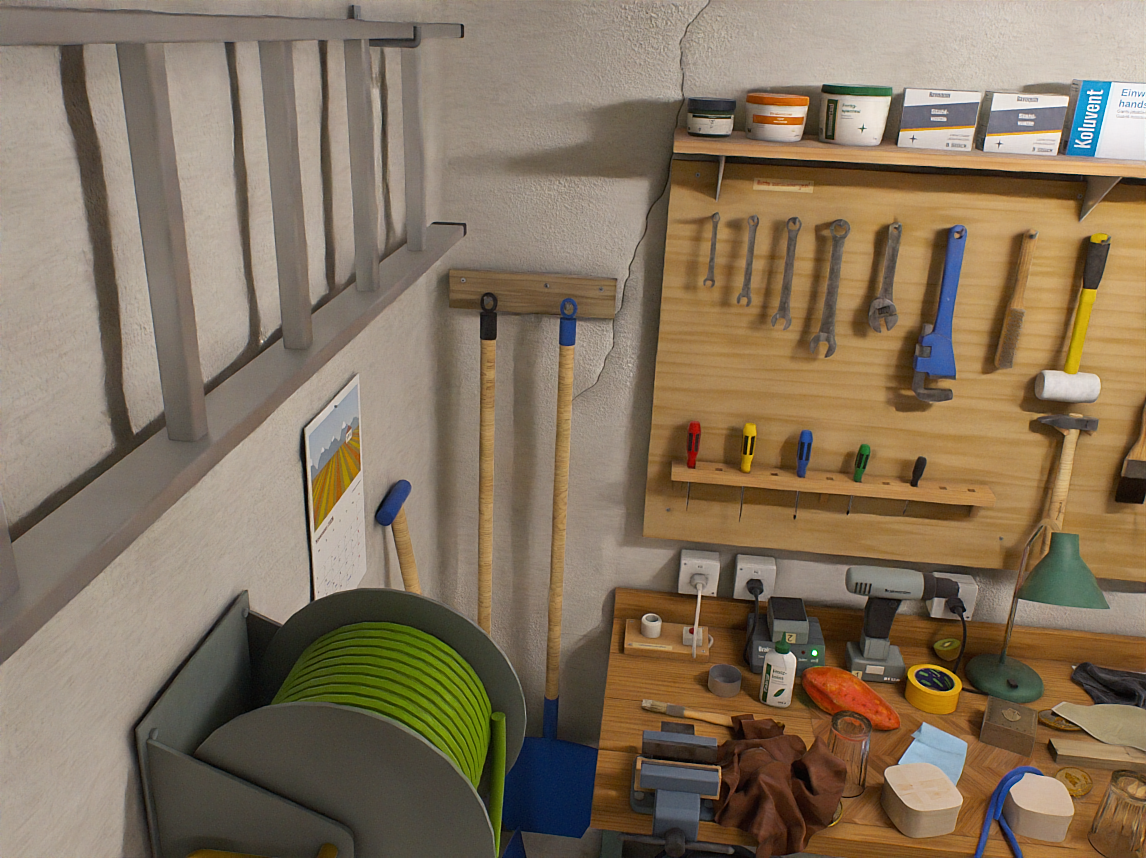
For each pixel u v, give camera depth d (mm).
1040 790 1697
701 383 2006
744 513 2099
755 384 1993
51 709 818
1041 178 1833
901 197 1831
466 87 1888
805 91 1822
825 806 1648
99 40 671
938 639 2171
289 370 1078
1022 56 1762
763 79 1821
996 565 2076
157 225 819
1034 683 2044
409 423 1952
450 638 1145
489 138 1920
